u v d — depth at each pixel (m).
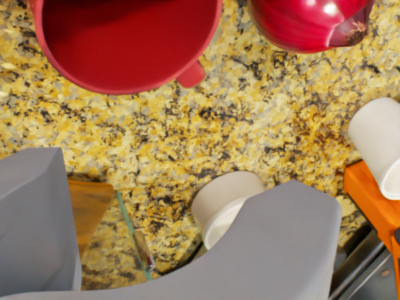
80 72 0.242
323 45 0.303
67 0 0.300
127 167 0.422
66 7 0.292
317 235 0.130
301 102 0.448
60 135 0.376
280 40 0.306
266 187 0.512
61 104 0.358
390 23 0.423
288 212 0.139
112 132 0.392
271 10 0.293
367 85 0.465
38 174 0.154
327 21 0.288
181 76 0.269
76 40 0.267
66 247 0.183
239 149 0.459
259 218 0.134
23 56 0.324
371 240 0.621
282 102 0.439
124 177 0.429
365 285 0.665
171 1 0.274
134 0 0.298
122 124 0.390
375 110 0.471
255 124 0.445
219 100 0.410
